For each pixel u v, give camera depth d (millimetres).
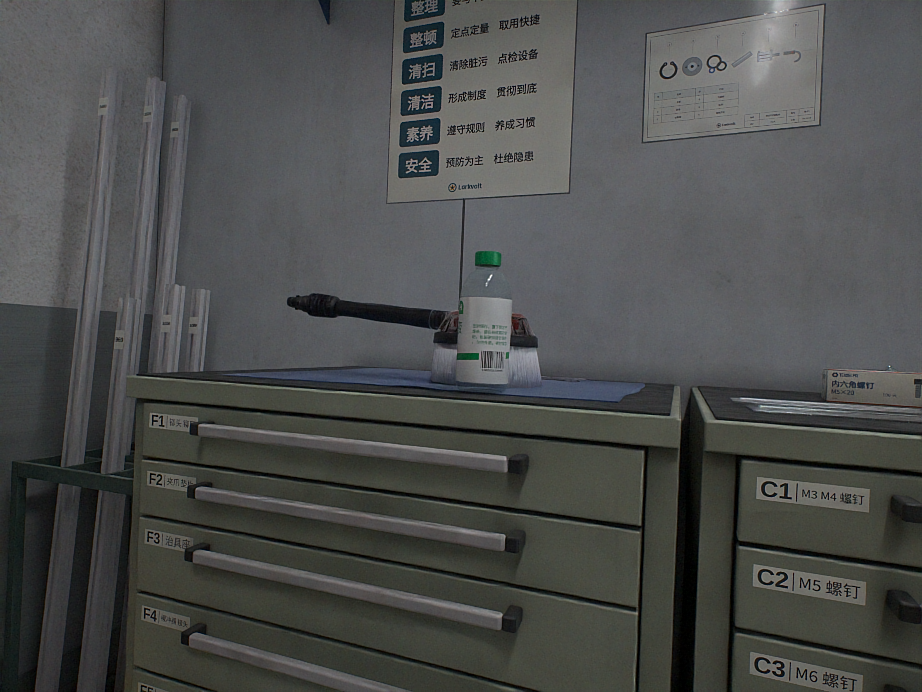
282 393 705
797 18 1040
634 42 1140
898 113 986
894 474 488
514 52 1227
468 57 1264
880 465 487
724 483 546
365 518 628
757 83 1062
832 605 501
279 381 760
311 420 692
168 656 769
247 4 1480
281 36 1442
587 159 1171
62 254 1348
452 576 628
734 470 543
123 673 1389
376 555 659
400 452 614
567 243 1184
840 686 498
